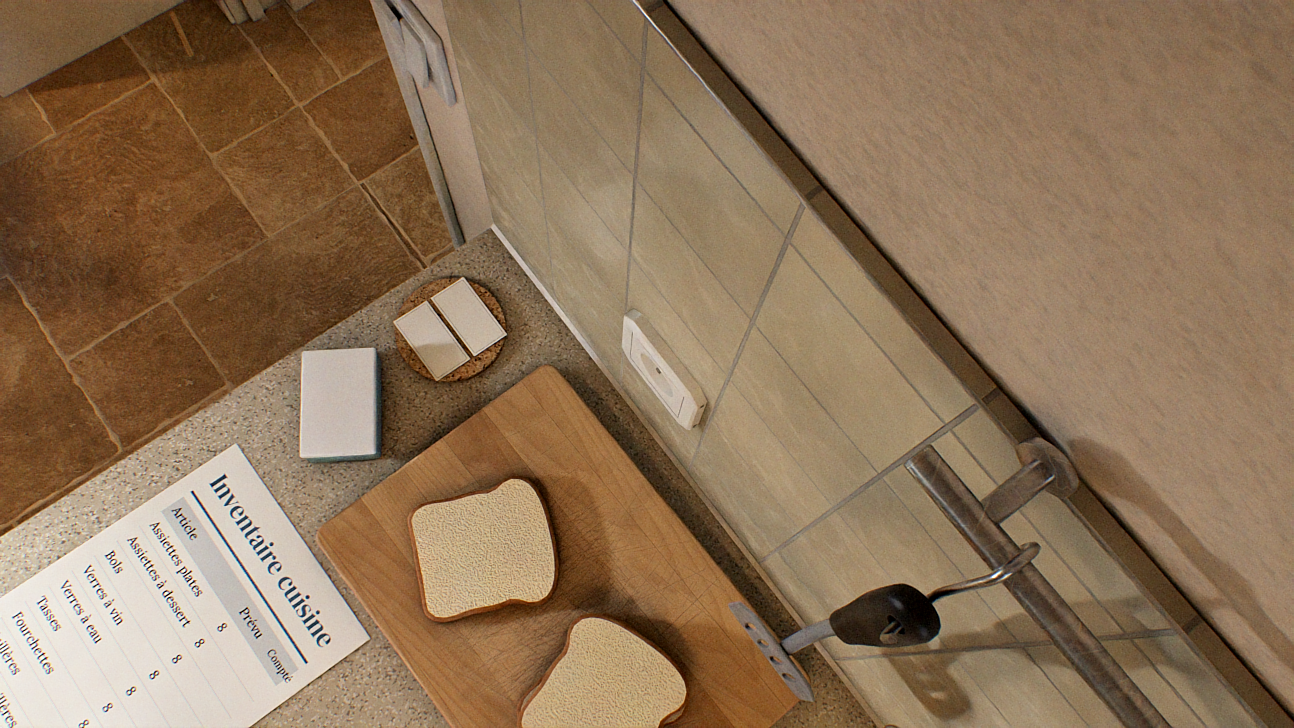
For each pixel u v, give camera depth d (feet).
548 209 2.424
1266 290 0.786
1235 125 0.720
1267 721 1.108
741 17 1.198
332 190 6.396
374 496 2.817
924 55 0.959
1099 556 1.188
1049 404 1.143
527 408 2.909
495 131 2.399
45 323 6.062
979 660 1.772
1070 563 1.260
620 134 1.685
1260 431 0.886
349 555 2.769
